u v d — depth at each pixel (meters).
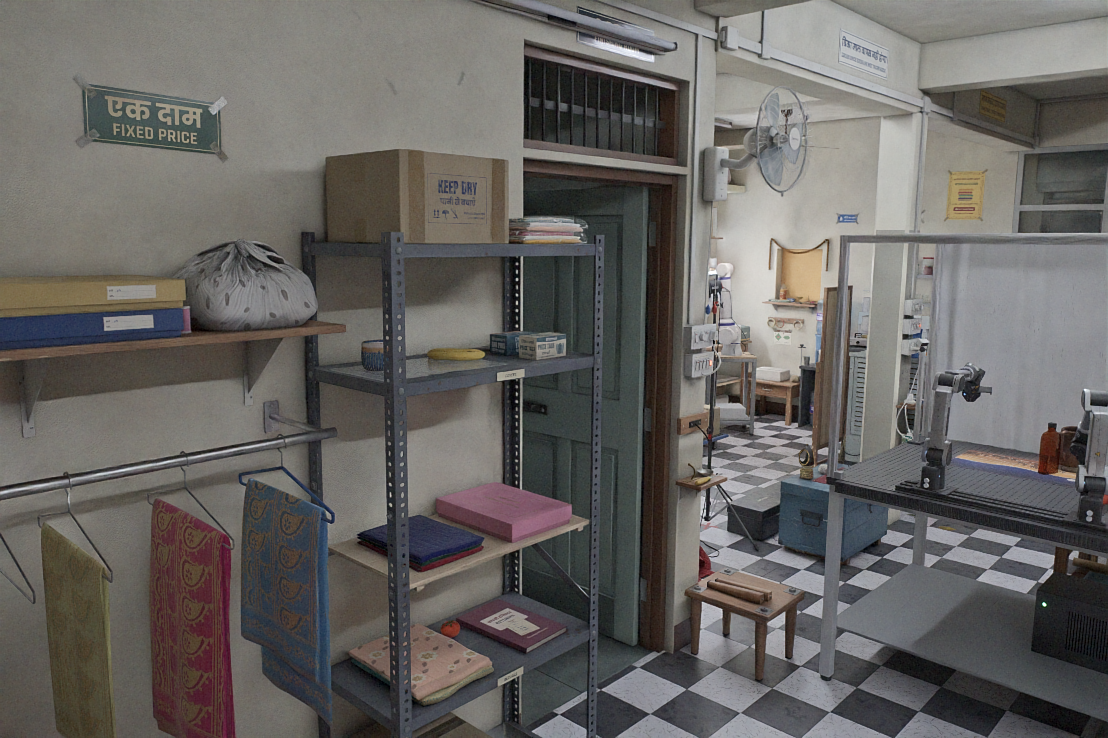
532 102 2.857
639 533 3.700
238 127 2.025
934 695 3.384
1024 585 4.482
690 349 3.557
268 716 2.253
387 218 1.991
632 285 3.553
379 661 2.308
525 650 2.445
